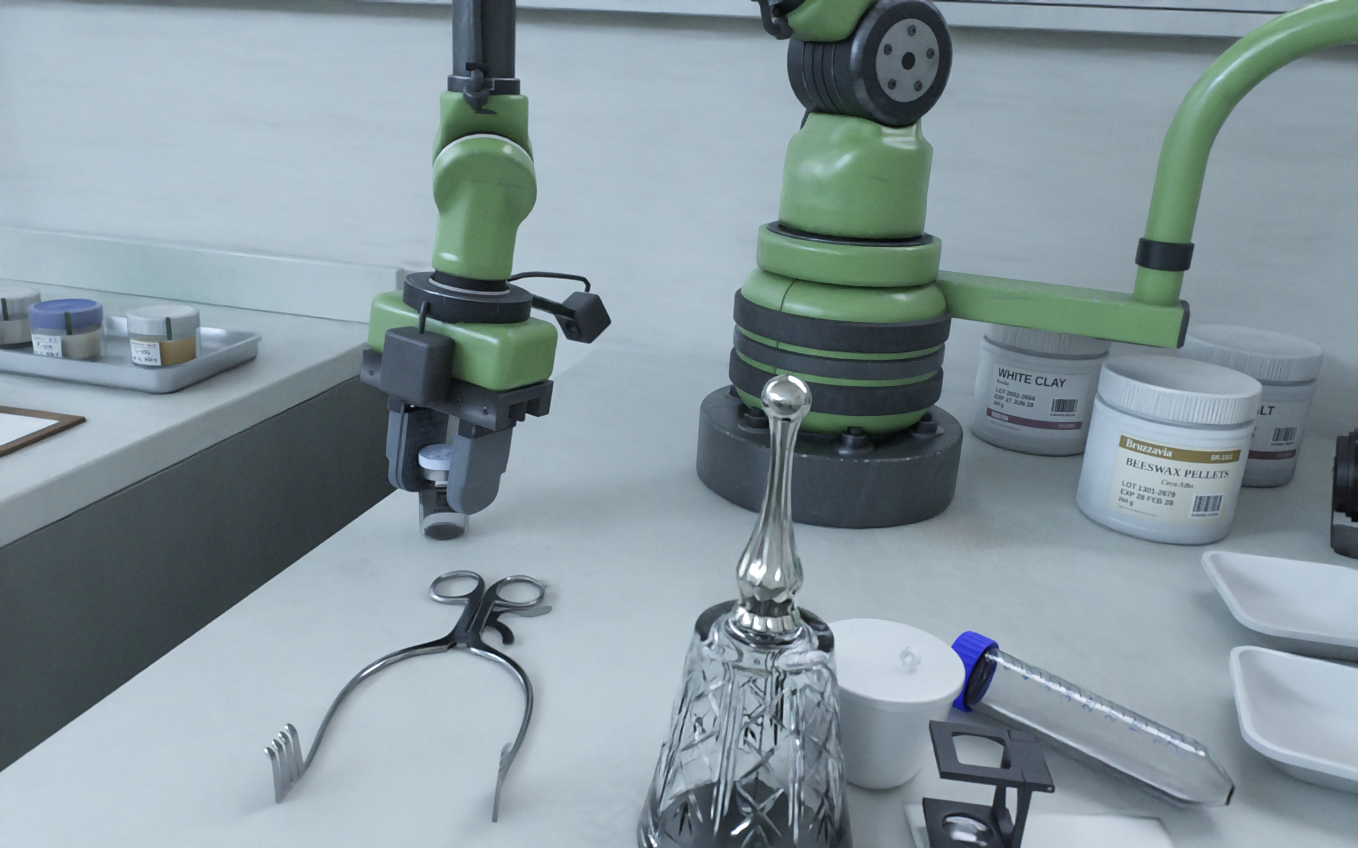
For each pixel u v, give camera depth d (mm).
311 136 1087
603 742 443
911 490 662
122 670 761
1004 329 800
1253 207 869
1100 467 680
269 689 468
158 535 778
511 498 681
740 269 1004
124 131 1146
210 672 478
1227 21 798
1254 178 863
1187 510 652
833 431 670
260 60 1078
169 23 1094
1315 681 488
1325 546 672
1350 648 520
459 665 493
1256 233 874
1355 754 459
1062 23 829
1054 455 806
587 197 1025
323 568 578
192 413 806
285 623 522
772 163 967
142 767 414
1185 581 614
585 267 1046
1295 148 849
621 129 996
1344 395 891
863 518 658
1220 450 640
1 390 836
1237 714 486
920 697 394
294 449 931
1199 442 638
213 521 837
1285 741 466
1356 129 833
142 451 751
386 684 476
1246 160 861
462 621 524
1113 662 524
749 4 890
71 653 712
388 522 638
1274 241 872
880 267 639
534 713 460
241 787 406
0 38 1155
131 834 379
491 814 398
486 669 491
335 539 613
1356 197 847
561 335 1074
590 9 928
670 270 1023
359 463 1042
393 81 1045
